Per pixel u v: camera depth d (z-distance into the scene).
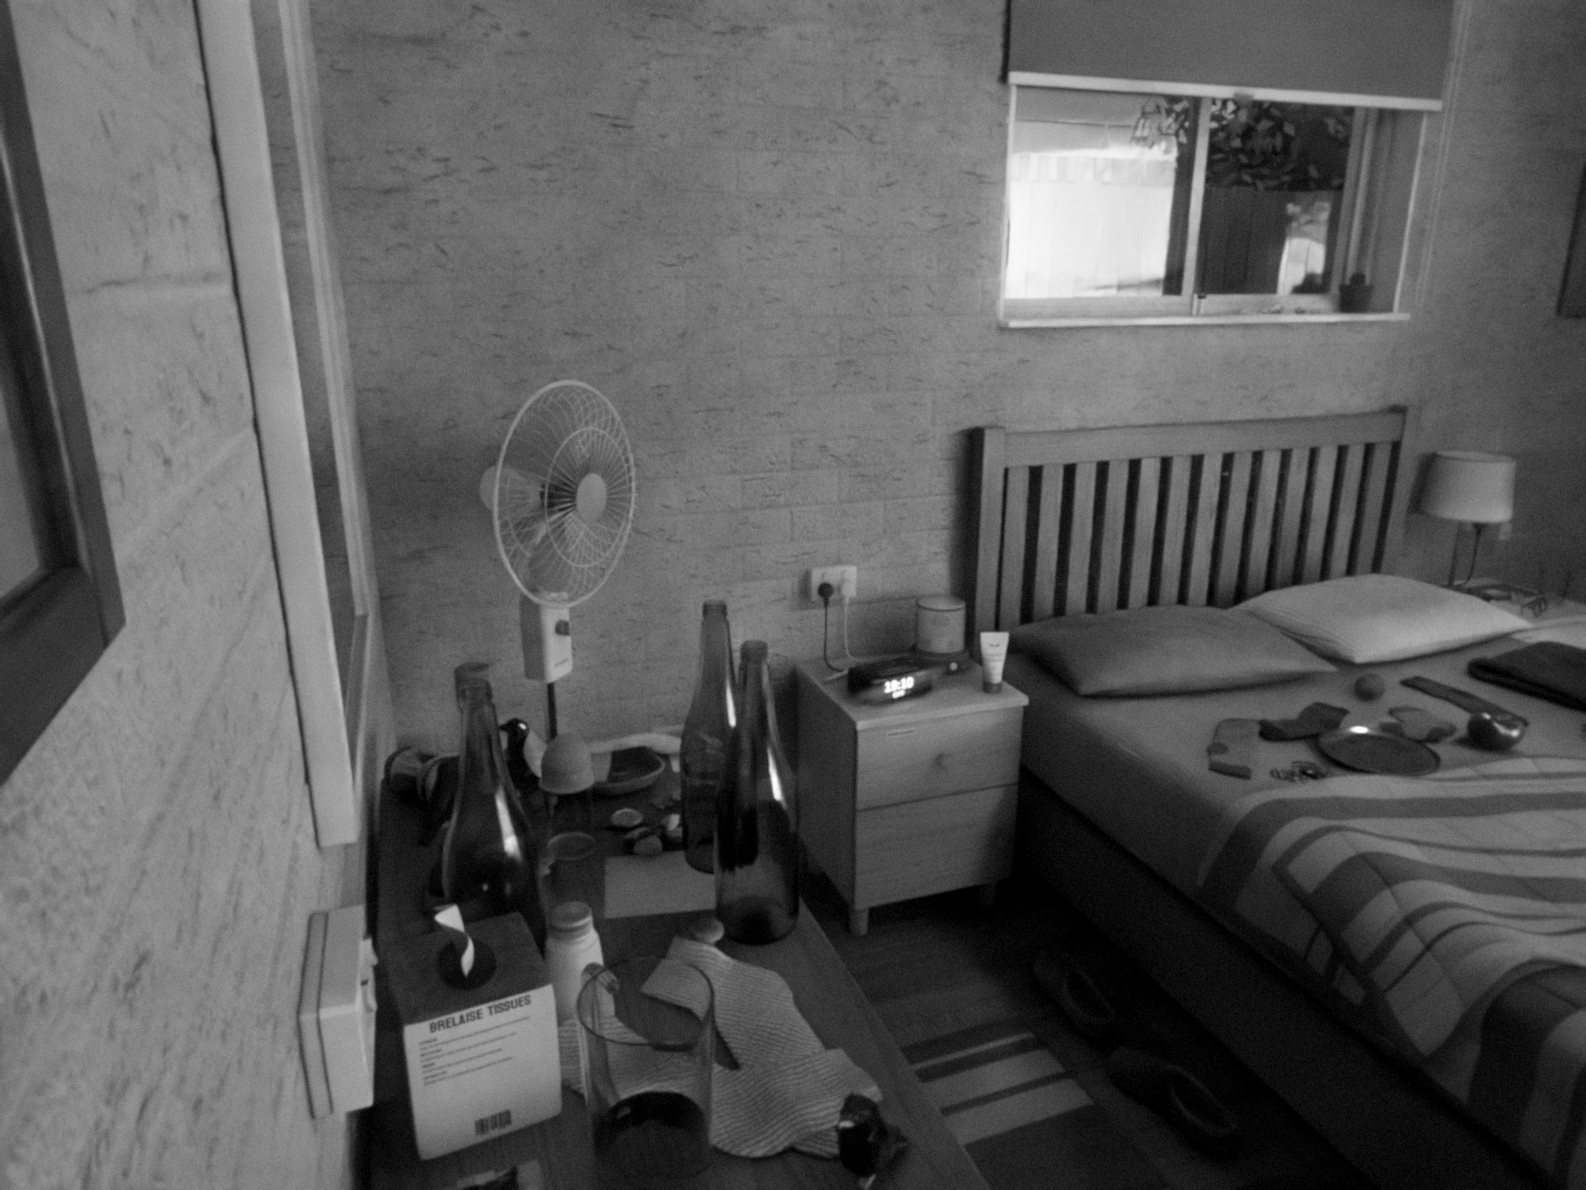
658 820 1.326
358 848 1.157
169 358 0.472
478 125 2.080
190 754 0.437
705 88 2.201
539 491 1.919
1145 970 2.175
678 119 2.201
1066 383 2.677
